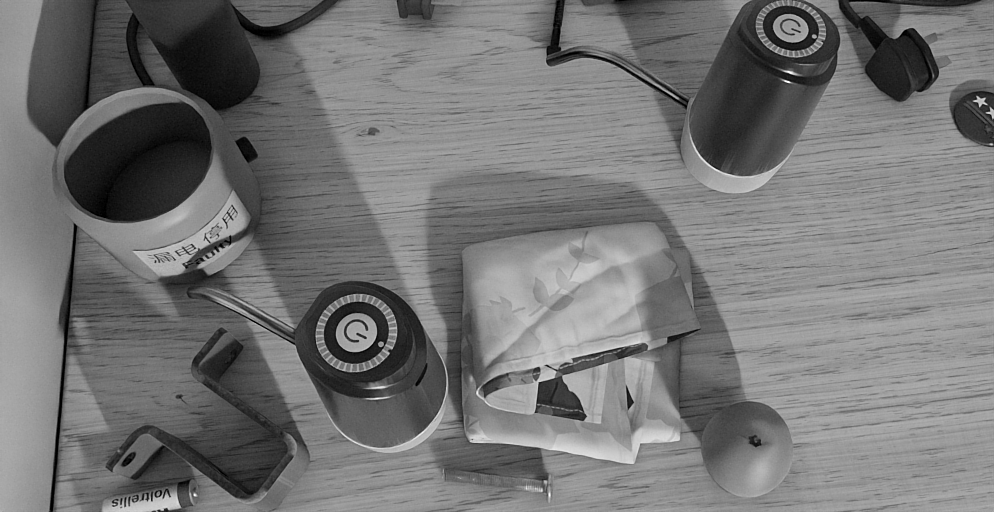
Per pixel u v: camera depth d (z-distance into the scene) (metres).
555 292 0.499
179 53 0.508
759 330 0.507
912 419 0.485
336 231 0.533
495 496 0.469
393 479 0.473
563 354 0.488
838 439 0.481
